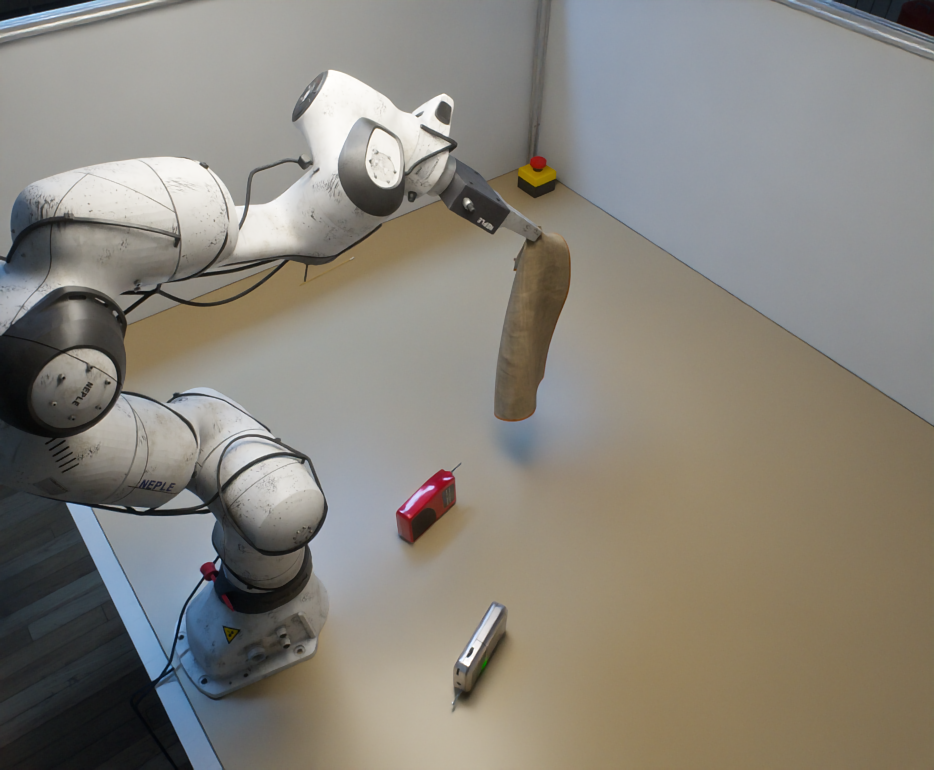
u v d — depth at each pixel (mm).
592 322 1637
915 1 4251
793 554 1252
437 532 1274
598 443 1409
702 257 1729
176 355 1557
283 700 1082
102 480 728
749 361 1560
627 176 1811
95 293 627
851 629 1163
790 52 1364
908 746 1047
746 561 1242
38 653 2038
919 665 1126
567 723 1064
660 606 1186
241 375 1520
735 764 1029
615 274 1751
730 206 1609
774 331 1623
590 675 1111
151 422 772
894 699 1091
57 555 2241
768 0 1356
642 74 1649
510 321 1183
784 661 1128
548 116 1945
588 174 1916
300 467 900
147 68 1347
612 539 1268
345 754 1033
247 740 1045
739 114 1499
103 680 1990
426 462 1375
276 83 1507
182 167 700
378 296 1690
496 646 1140
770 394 1497
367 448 1396
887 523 1295
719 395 1494
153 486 778
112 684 1983
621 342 1595
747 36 1417
